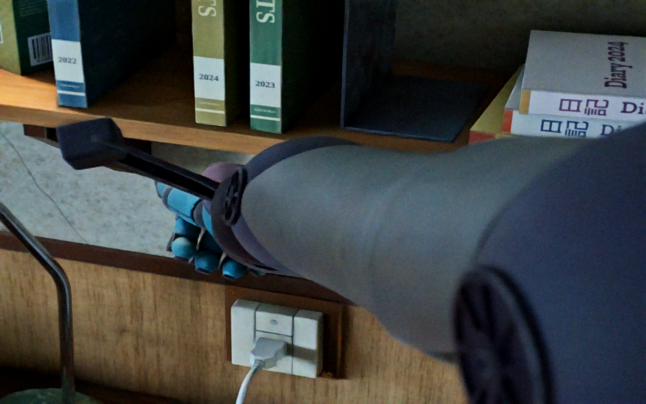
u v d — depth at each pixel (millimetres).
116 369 1315
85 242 1232
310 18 884
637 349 196
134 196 1183
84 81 902
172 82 966
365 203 374
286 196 480
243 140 879
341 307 1180
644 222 202
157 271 1222
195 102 884
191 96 941
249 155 1121
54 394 1273
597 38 919
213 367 1274
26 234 1113
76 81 902
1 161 1205
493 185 277
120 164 606
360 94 910
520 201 232
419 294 287
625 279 199
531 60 872
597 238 206
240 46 882
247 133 879
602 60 876
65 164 1185
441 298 272
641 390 197
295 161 511
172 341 1270
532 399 209
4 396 1271
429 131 883
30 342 1328
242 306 1191
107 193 1190
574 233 210
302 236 444
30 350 1335
